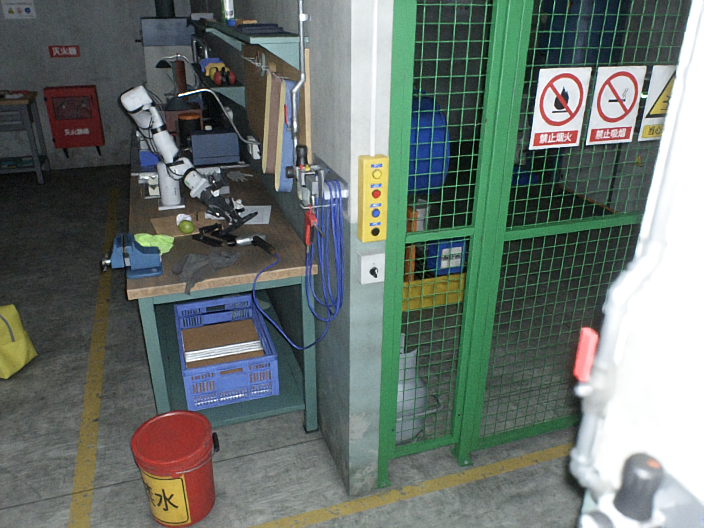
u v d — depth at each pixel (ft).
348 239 5.998
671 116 2.063
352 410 6.880
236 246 7.869
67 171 21.082
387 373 6.959
